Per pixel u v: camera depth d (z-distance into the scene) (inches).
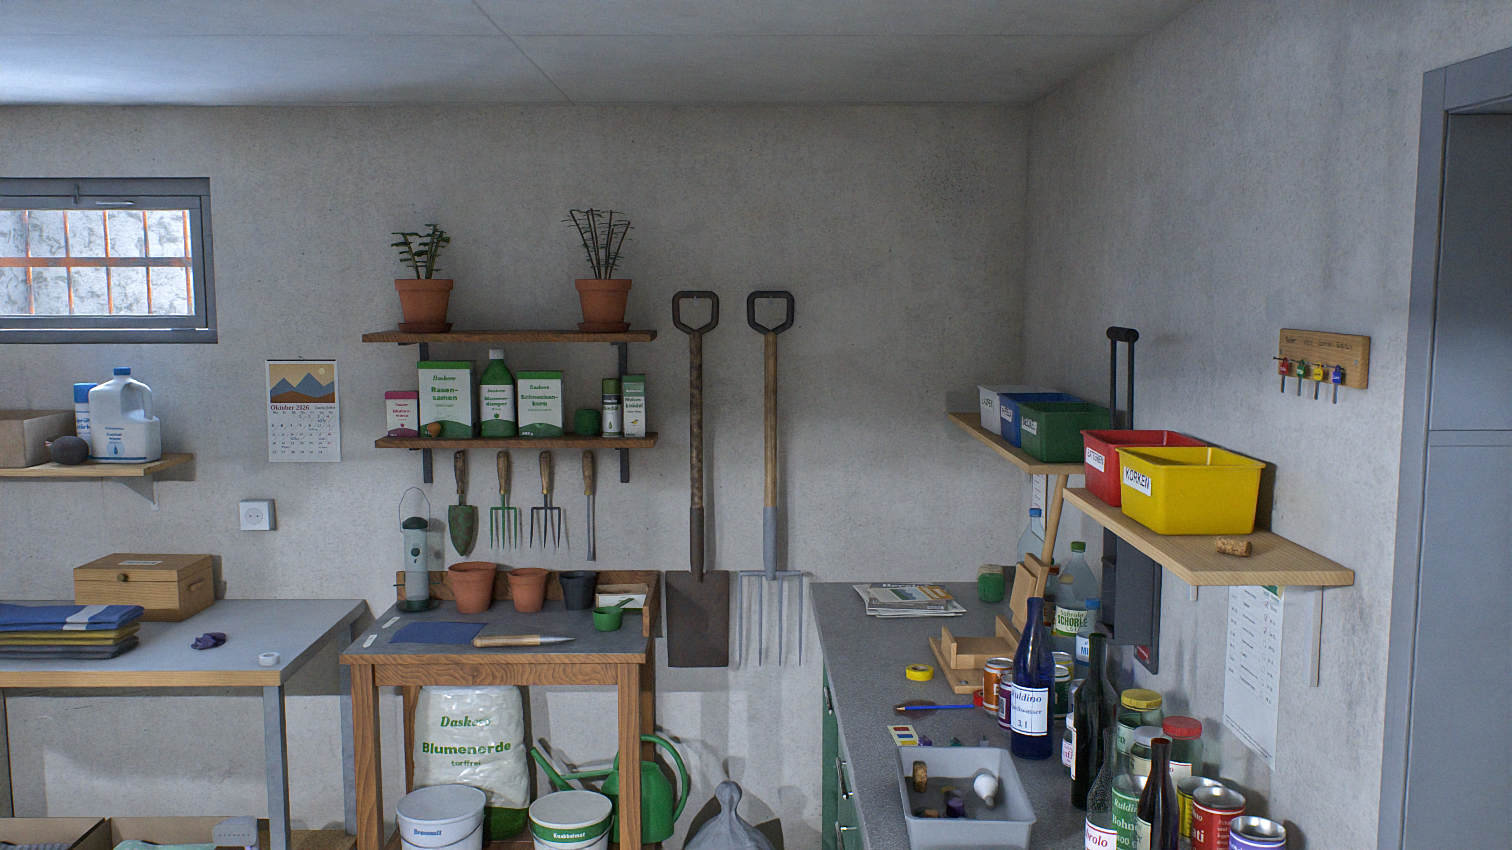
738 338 144.94
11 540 146.94
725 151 142.45
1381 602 63.85
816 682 149.81
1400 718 61.50
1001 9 90.94
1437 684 60.69
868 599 137.32
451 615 140.56
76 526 146.81
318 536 147.21
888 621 130.70
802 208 143.28
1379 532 64.04
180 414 145.39
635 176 142.69
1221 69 84.96
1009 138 142.57
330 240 143.22
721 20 94.74
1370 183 64.88
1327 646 69.74
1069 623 109.29
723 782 134.42
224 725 149.78
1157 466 74.68
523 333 135.66
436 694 140.22
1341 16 67.98
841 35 100.66
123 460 137.09
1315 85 71.07
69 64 114.01
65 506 146.53
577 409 145.74
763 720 150.30
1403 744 61.25
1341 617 68.11
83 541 147.03
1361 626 65.91
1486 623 60.36
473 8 90.44
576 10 91.15
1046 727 92.82
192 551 147.28
